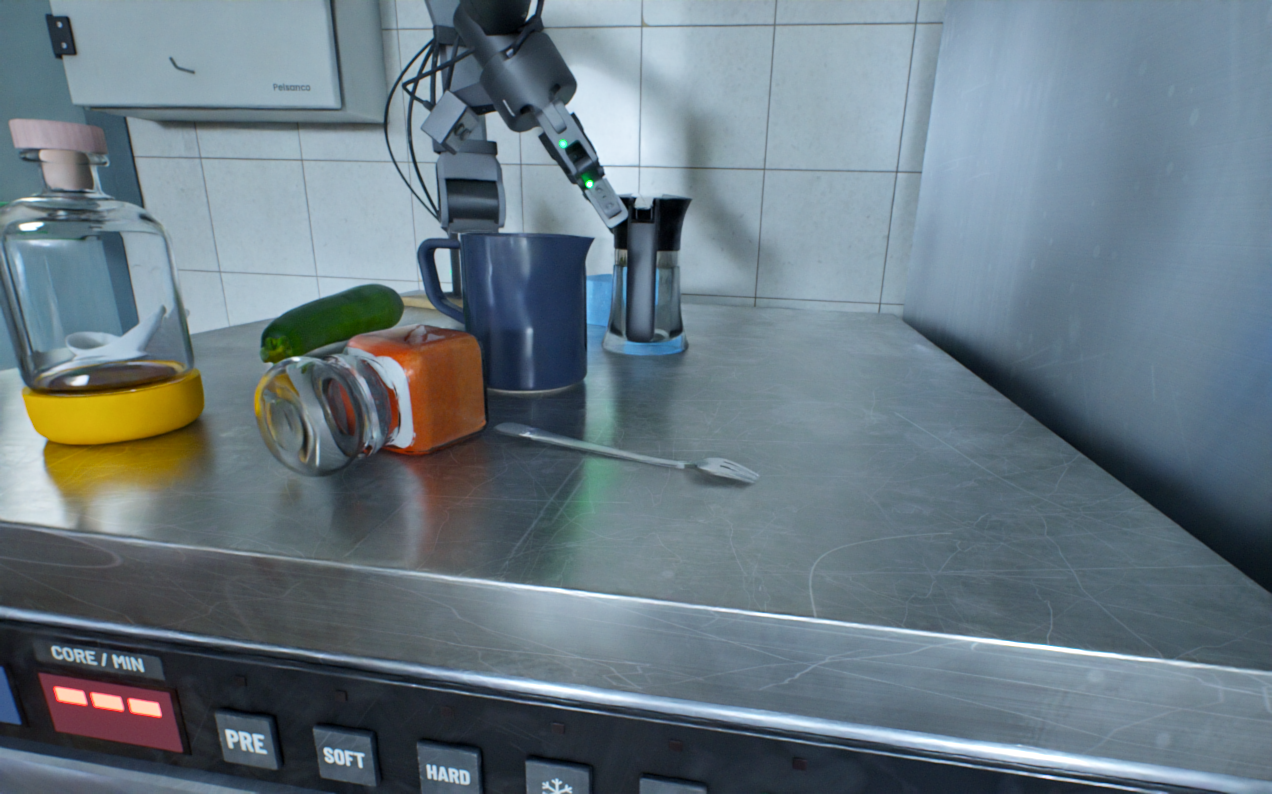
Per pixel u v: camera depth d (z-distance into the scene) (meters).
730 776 0.222
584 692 0.227
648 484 0.301
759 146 0.977
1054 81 0.493
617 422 0.390
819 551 0.245
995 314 0.580
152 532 0.244
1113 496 0.304
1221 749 0.195
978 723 0.206
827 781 0.217
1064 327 0.447
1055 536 0.263
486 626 0.225
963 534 0.262
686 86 0.969
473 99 0.549
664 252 0.568
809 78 0.940
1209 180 0.311
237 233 1.154
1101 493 0.307
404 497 0.280
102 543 0.242
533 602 0.219
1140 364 0.355
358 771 0.246
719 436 0.371
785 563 0.236
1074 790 0.203
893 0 0.896
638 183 1.021
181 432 0.350
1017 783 0.205
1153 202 0.354
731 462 0.315
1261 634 0.202
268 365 0.503
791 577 0.226
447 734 0.237
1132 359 0.363
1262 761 0.194
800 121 0.958
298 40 0.904
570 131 0.507
